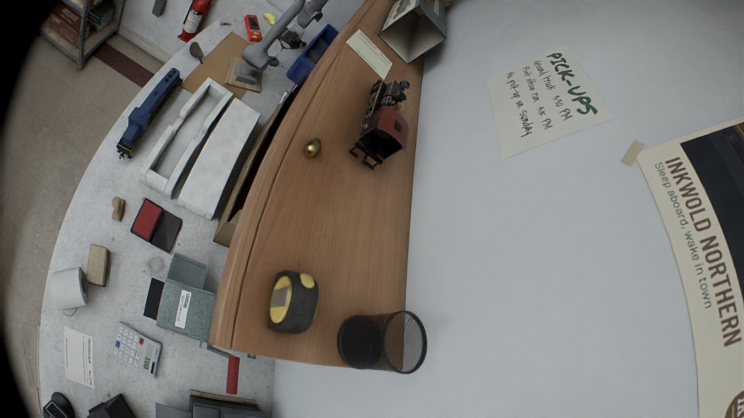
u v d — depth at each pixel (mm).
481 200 475
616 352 260
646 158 315
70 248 234
